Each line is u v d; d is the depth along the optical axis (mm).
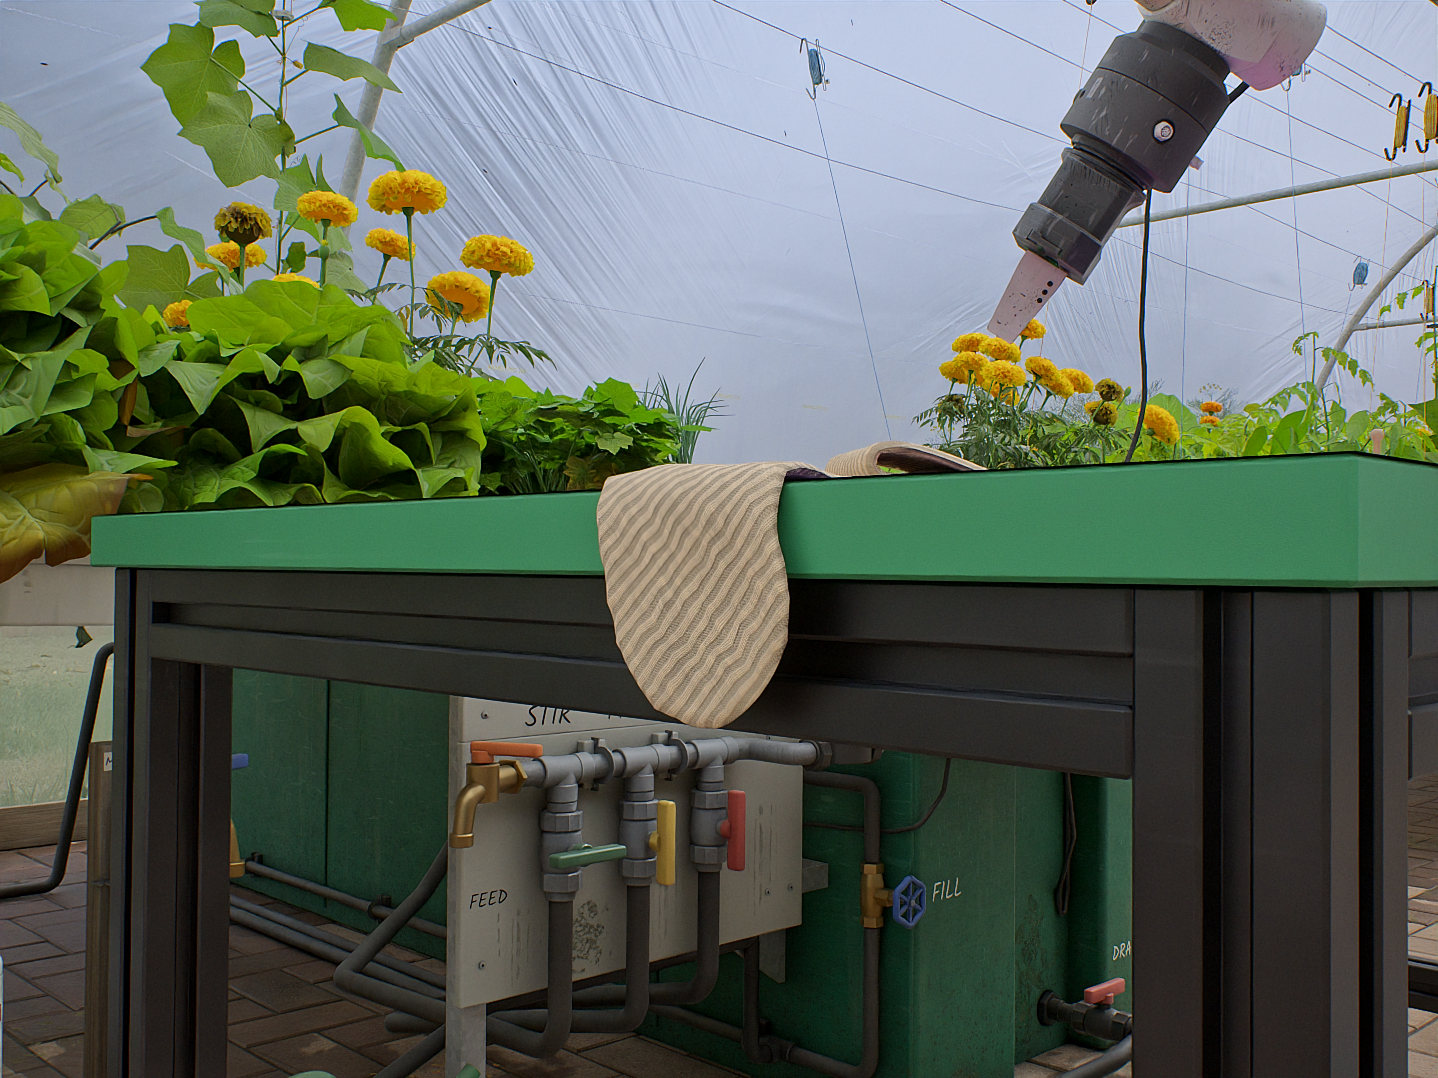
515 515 526
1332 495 312
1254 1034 333
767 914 1709
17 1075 1053
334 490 1168
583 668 512
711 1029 1908
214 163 2342
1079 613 368
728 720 434
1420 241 7538
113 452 1047
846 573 411
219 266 1510
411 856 2508
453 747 1440
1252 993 334
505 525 531
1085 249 918
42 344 1018
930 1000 1728
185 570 751
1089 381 3184
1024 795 1971
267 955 2466
